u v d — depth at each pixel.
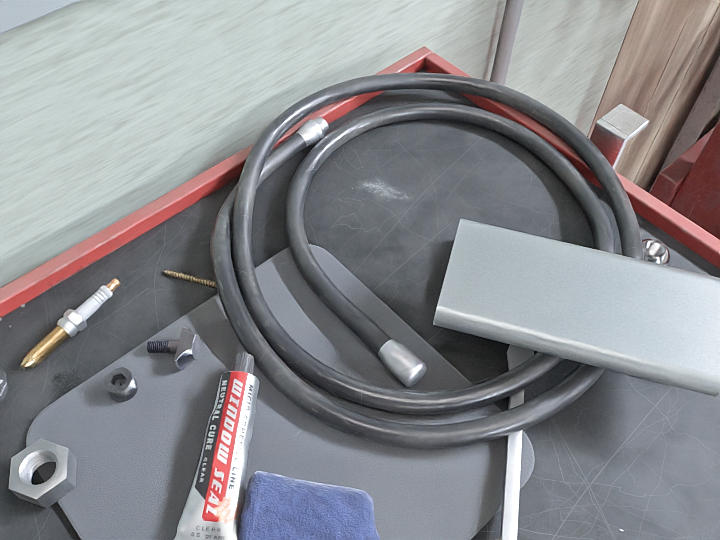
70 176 0.482
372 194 0.526
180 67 0.488
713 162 0.852
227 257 0.459
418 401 0.406
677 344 0.385
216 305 0.460
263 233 0.502
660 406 0.425
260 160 0.510
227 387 0.401
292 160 0.546
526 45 0.820
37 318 0.456
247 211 0.486
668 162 1.599
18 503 0.385
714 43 1.338
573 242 0.501
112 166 0.502
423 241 0.499
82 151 0.475
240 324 0.431
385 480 0.392
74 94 0.443
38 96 0.427
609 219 0.514
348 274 0.477
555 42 0.867
